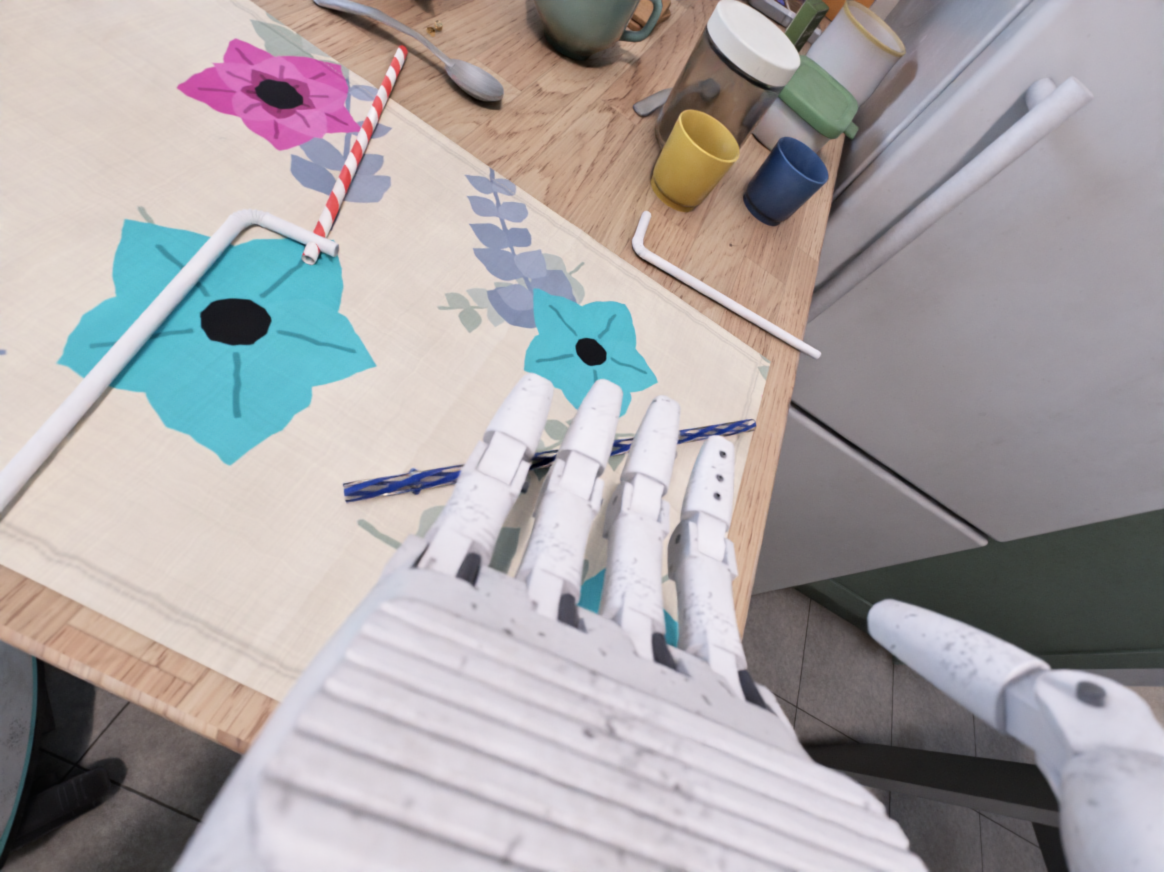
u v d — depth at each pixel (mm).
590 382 267
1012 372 554
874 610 103
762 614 1345
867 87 524
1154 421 534
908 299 537
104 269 194
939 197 409
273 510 182
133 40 245
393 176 274
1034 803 666
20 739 566
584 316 286
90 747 756
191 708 151
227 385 194
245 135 247
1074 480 629
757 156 465
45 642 145
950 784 785
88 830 721
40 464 158
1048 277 470
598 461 129
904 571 1065
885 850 55
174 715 150
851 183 509
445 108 317
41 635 145
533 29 402
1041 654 1094
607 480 245
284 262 226
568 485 122
